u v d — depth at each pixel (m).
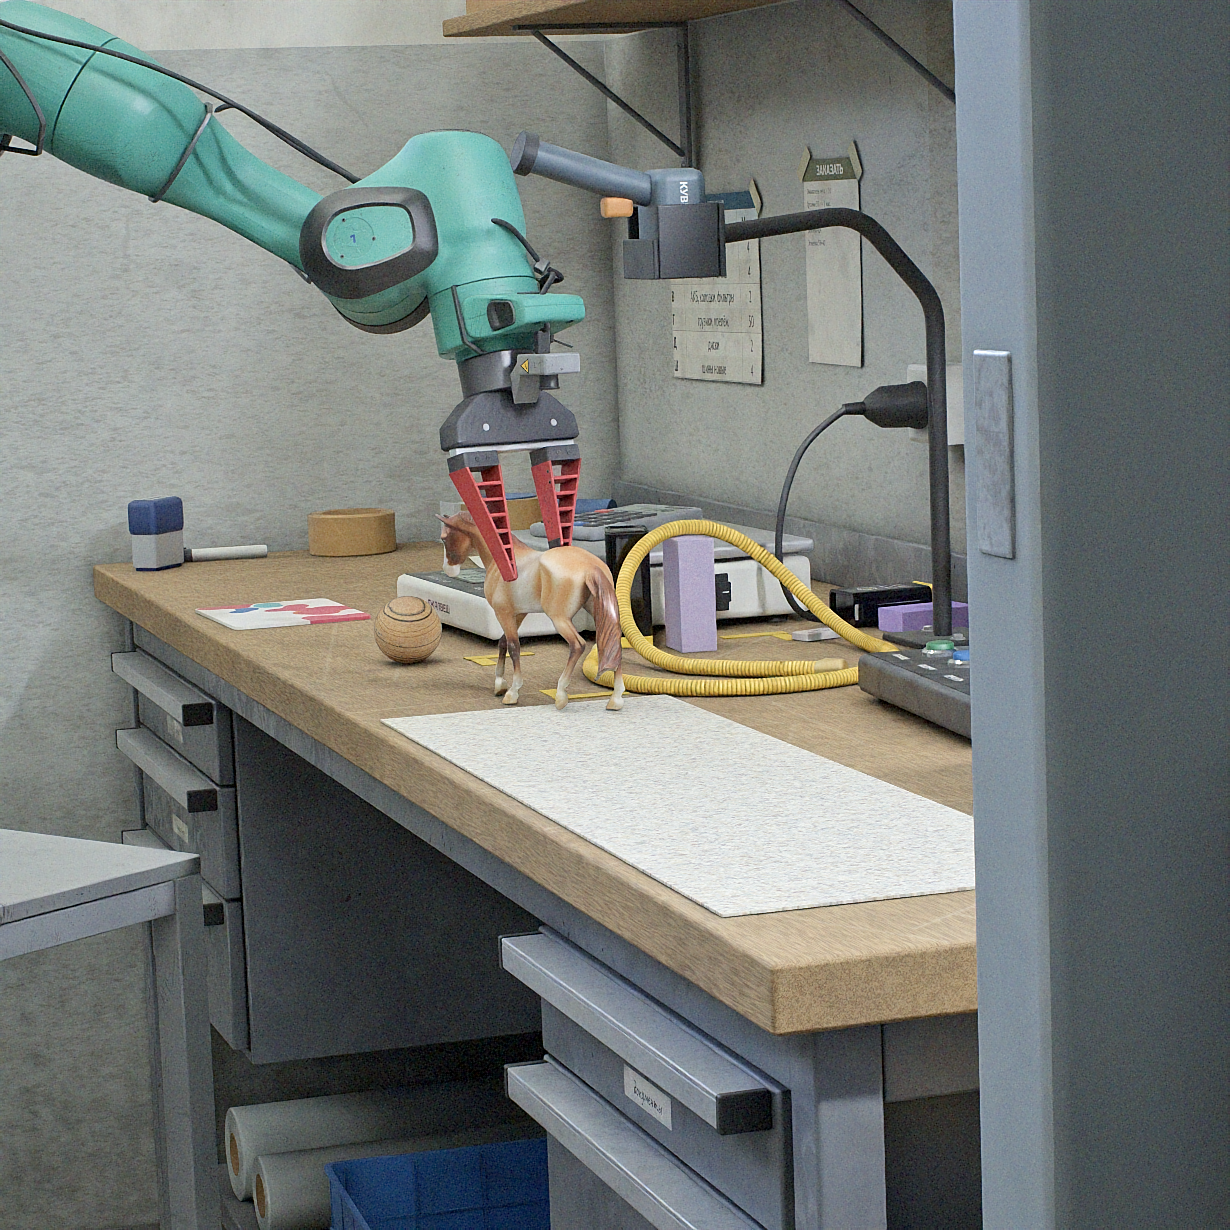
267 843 3.262
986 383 0.769
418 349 3.874
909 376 2.972
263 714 3.014
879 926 1.710
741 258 3.499
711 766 2.209
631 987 1.980
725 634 2.912
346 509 3.803
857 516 3.244
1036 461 0.751
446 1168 3.291
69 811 3.802
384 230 2.493
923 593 2.936
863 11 3.128
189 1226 2.795
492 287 2.496
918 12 3.003
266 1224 3.557
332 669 2.782
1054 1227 0.774
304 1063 3.928
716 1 3.256
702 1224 1.802
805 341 3.344
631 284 3.876
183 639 3.201
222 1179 3.790
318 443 3.848
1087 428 0.752
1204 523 0.764
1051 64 0.739
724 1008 1.813
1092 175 0.745
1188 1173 0.783
